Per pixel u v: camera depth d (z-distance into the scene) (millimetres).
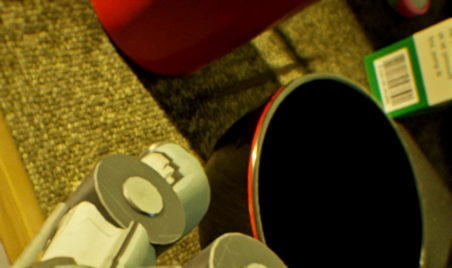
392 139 269
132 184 82
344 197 294
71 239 74
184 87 280
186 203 91
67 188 235
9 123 224
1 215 240
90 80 247
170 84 275
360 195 291
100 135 247
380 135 271
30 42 232
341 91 253
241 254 57
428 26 441
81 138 241
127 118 257
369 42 387
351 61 371
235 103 301
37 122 230
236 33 231
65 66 241
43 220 231
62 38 241
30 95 229
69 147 237
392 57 364
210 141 287
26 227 227
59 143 235
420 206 272
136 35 244
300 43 340
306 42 344
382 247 285
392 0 403
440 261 373
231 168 216
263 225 282
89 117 245
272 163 283
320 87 248
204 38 235
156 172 88
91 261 72
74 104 241
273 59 324
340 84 246
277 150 281
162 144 100
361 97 255
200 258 55
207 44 239
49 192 230
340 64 363
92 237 75
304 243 293
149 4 228
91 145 244
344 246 294
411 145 367
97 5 247
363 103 259
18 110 226
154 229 80
